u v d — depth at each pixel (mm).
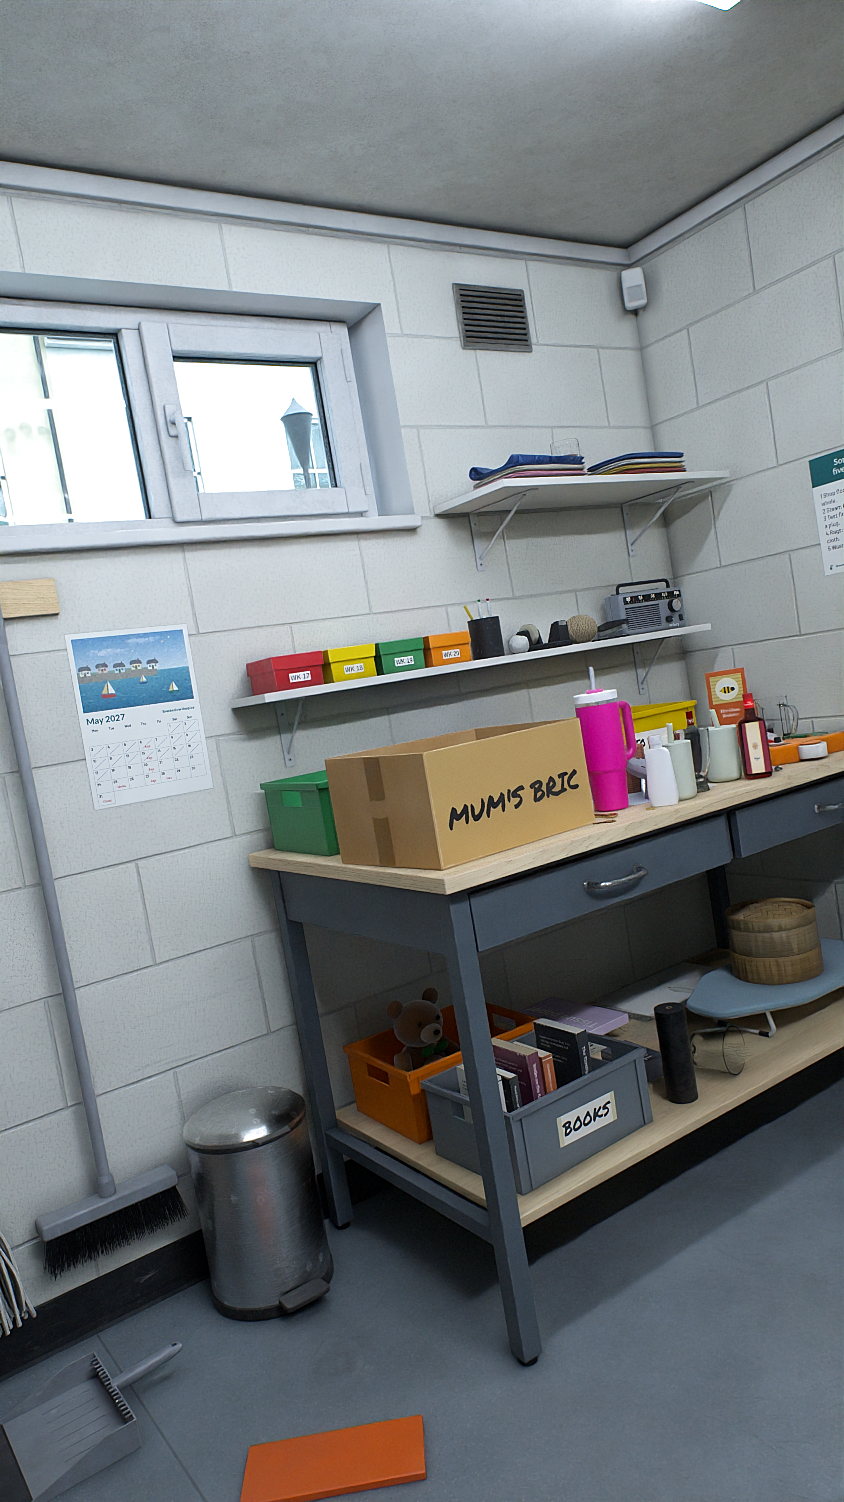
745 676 2890
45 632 2031
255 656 2281
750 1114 2485
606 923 2849
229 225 2279
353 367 2583
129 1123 2094
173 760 2167
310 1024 2229
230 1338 1944
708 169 2557
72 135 1968
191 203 2212
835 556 2599
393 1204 2336
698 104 2239
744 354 2714
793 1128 2384
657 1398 1612
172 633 2175
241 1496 1539
